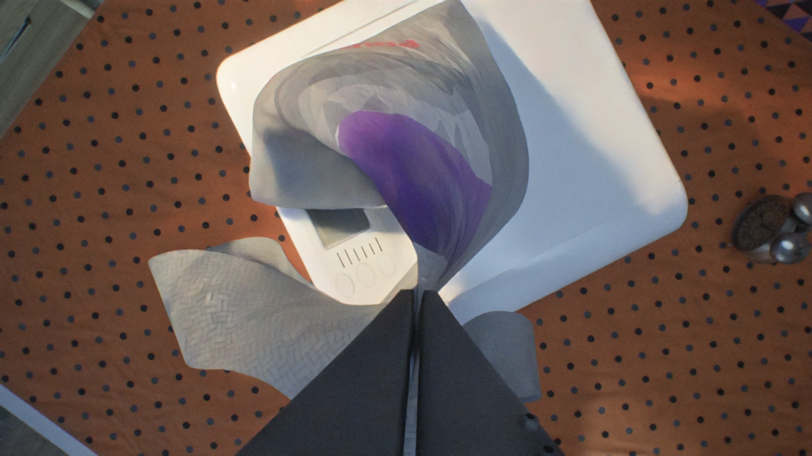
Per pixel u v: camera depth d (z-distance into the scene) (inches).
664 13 29.78
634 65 29.75
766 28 29.84
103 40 29.46
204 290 7.00
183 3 29.51
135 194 29.44
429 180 4.99
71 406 29.36
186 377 29.43
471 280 14.92
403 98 6.51
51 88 29.42
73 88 29.43
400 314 3.80
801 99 29.84
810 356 29.79
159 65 29.48
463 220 5.87
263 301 6.73
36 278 29.37
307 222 14.91
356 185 13.43
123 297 29.41
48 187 29.40
